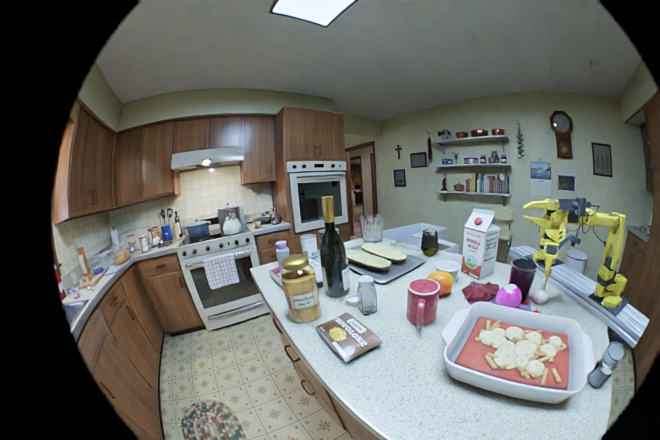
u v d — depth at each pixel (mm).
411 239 2524
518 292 383
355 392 255
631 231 663
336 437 582
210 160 1343
